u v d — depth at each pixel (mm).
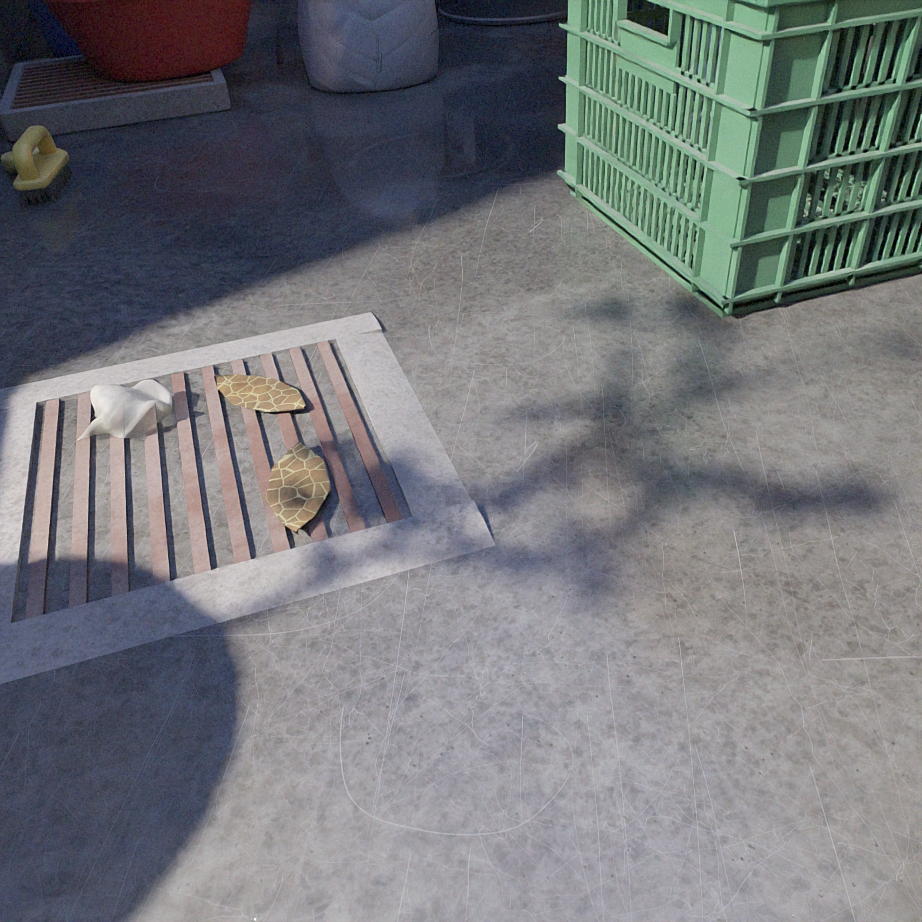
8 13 2127
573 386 808
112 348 913
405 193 1218
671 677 542
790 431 735
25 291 1034
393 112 1529
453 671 555
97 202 1257
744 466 702
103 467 748
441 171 1280
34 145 1247
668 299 931
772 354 833
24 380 871
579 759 500
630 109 960
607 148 1036
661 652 558
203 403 820
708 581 605
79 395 835
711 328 878
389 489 697
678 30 835
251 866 461
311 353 882
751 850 453
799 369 810
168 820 484
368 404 794
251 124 1518
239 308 969
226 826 480
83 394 836
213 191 1266
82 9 1486
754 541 633
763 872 444
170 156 1404
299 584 621
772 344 847
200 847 471
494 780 493
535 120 1448
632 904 435
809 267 889
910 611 574
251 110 1587
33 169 1235
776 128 775
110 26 1504
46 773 512
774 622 572
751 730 509
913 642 553
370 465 723
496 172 1264
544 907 436
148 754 519
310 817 481
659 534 645
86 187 1309
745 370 813
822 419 746
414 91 1628
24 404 826
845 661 545
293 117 1538
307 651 575
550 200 1169
